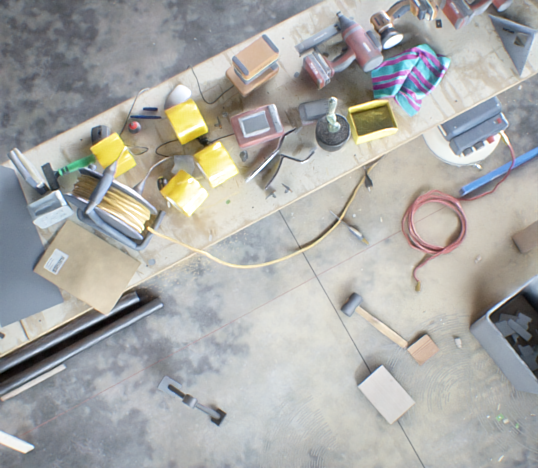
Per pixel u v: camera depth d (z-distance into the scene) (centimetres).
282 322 380.5
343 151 298.0
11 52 408.0
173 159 297.6
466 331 379.2
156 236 292.0
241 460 368.1
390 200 391.9
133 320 376.5
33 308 286.8
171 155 298.0
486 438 369.6
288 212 391.0
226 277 384.8
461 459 367.8
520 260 385.8
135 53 407.6
